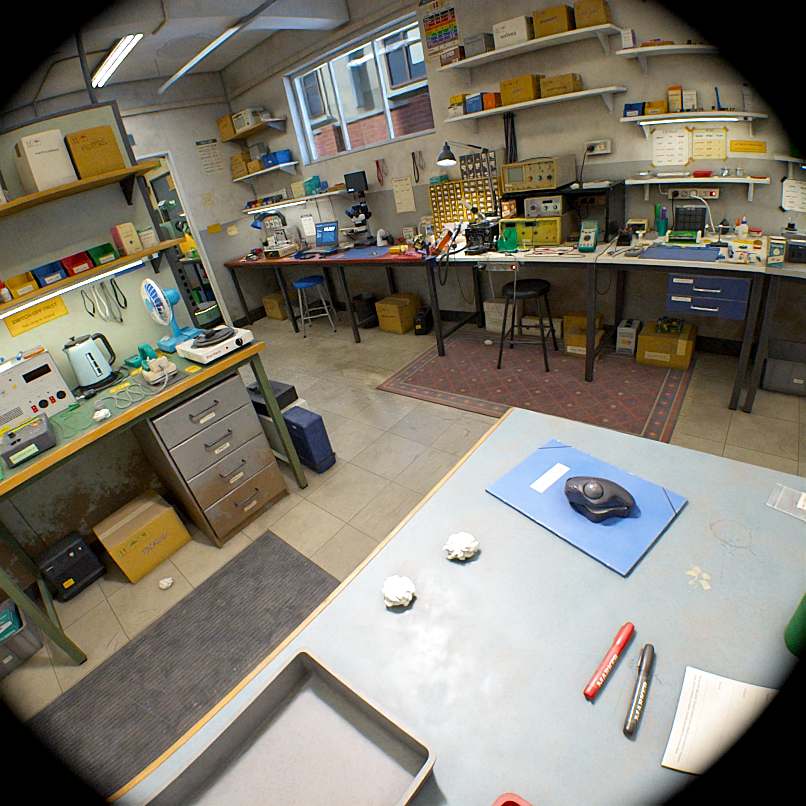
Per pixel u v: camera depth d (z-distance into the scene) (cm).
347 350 382.2
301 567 179.0
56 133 141.9
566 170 246.5
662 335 248.8
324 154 812.0
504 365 297.4
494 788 46.0
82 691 141.2
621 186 238.6
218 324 553.3
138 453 215.0
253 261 443.4
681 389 231.0
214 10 227.3
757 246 186.9
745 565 62.5
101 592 185.5
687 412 213.4
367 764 51.1
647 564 67.9
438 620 68.0
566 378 266.3
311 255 389.4
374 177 367.1
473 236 281.6
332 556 181.4
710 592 60.6
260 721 57.2
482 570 74.5
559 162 237.4
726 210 214.2
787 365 200.0
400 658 63.6
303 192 414.5
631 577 66.6
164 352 202.2
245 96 417.1
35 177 139.5
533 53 237.0
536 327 297.0
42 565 172.0
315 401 308.7
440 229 335.6
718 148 201.0
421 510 90.1
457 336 358.3
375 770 50.3
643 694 50.2
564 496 84.2
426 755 48.7
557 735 49.7
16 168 148.0
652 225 245.7
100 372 176.6
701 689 48.8
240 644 151.6
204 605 170.0
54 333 175.1
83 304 181.7
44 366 156.5
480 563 75.8
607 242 237.2
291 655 61.1
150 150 393.9
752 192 200.1
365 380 322.1
